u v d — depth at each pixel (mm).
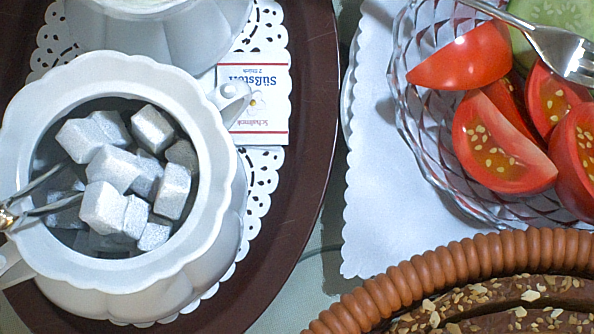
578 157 666
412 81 683
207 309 711
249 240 718
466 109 694
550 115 692
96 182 650
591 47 689
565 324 624
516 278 629
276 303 717
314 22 725
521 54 707
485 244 633
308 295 718
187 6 662
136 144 695
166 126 667
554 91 691
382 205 701
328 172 712
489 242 635
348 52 736
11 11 724
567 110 693
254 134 722
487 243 634
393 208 702
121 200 654
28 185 638
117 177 657
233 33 718
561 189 671
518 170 677
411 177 710
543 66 688
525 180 674
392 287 630
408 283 631
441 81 678
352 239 701
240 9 705
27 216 626
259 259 711
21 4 726
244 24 720
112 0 671
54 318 703
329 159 713
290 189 716
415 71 681
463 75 677
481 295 628
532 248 633
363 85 712
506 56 689
